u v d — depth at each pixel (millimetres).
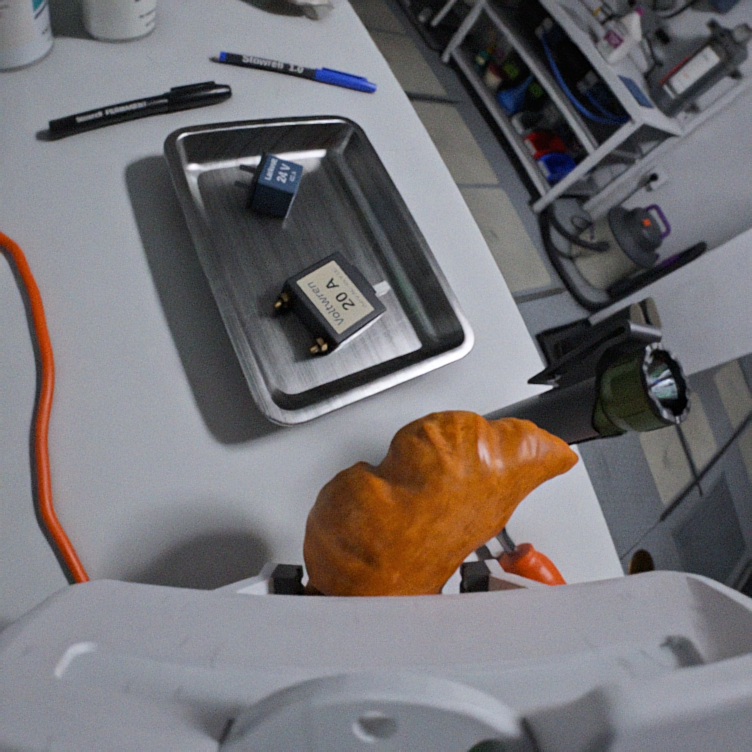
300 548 229
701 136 1462
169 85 285
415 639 94
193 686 75
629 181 1816
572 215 1982
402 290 306
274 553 223
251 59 316
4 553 165
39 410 188
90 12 247
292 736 56
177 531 206
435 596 118
